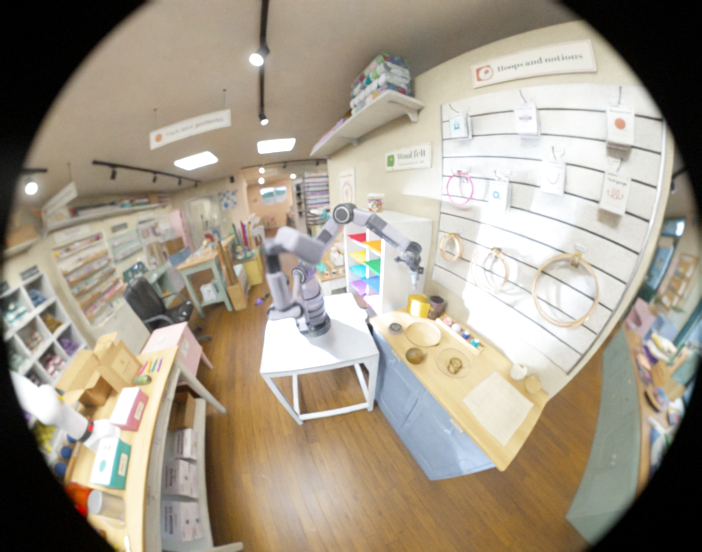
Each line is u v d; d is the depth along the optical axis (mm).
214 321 2174
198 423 771
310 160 4082
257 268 3044
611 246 176
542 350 452
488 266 665
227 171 3292
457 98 464
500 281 622
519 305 549
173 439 592
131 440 225
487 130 431
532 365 504
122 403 291
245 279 2799
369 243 1035
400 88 571
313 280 886
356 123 962
